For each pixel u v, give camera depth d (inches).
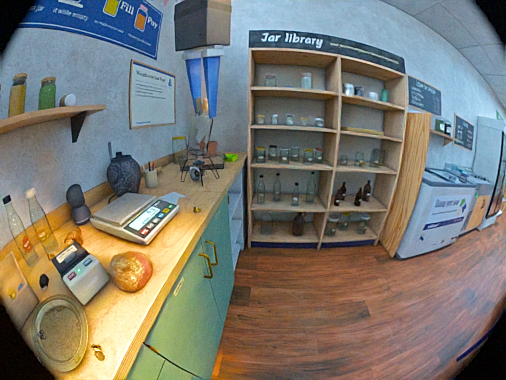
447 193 36.60
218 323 27.41
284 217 75.41
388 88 49.96
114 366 3.11
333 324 32.10
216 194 28.39
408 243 45.09
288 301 41.62
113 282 9.60
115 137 27.38
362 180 66.68
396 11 36.50
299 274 51.70
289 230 69.19
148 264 11.38
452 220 39.49
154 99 38.45
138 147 35.34
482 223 38.57
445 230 41.29
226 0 6.12
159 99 40.70
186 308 15.59
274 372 21.17
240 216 58.94
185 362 11.80
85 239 13.39
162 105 42.68
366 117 58.22
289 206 60.47
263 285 47.85
